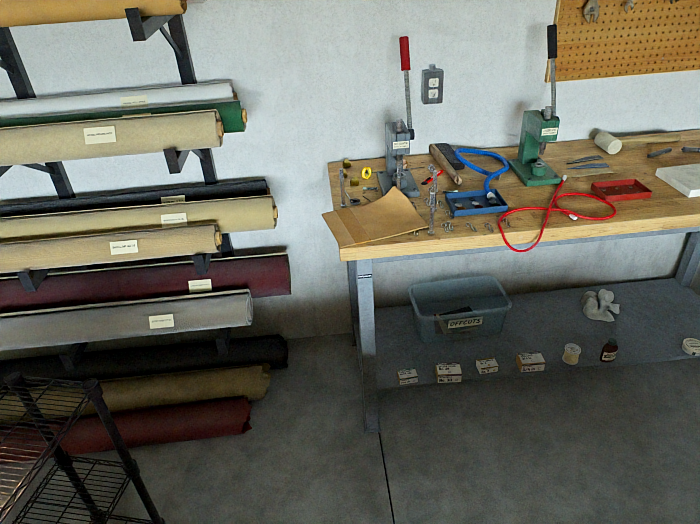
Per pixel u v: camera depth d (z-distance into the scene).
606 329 2.189
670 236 2.365
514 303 2.363
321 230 2.179
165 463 1.965
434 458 1.918
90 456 2.011
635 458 1.872
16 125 1.556
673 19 1.805
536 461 1.884
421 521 1.725
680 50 1.868
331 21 1.730
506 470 1.861
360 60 1.809
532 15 1.777
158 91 1.684
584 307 2.279
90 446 1.960
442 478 1.849
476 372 2.031
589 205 1.605
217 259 2.074
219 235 1.730
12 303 1.978
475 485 1.820
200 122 1.469
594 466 1.855
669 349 2.074
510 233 1.502
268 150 1.961
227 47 1.746
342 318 2.460
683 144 1.944
